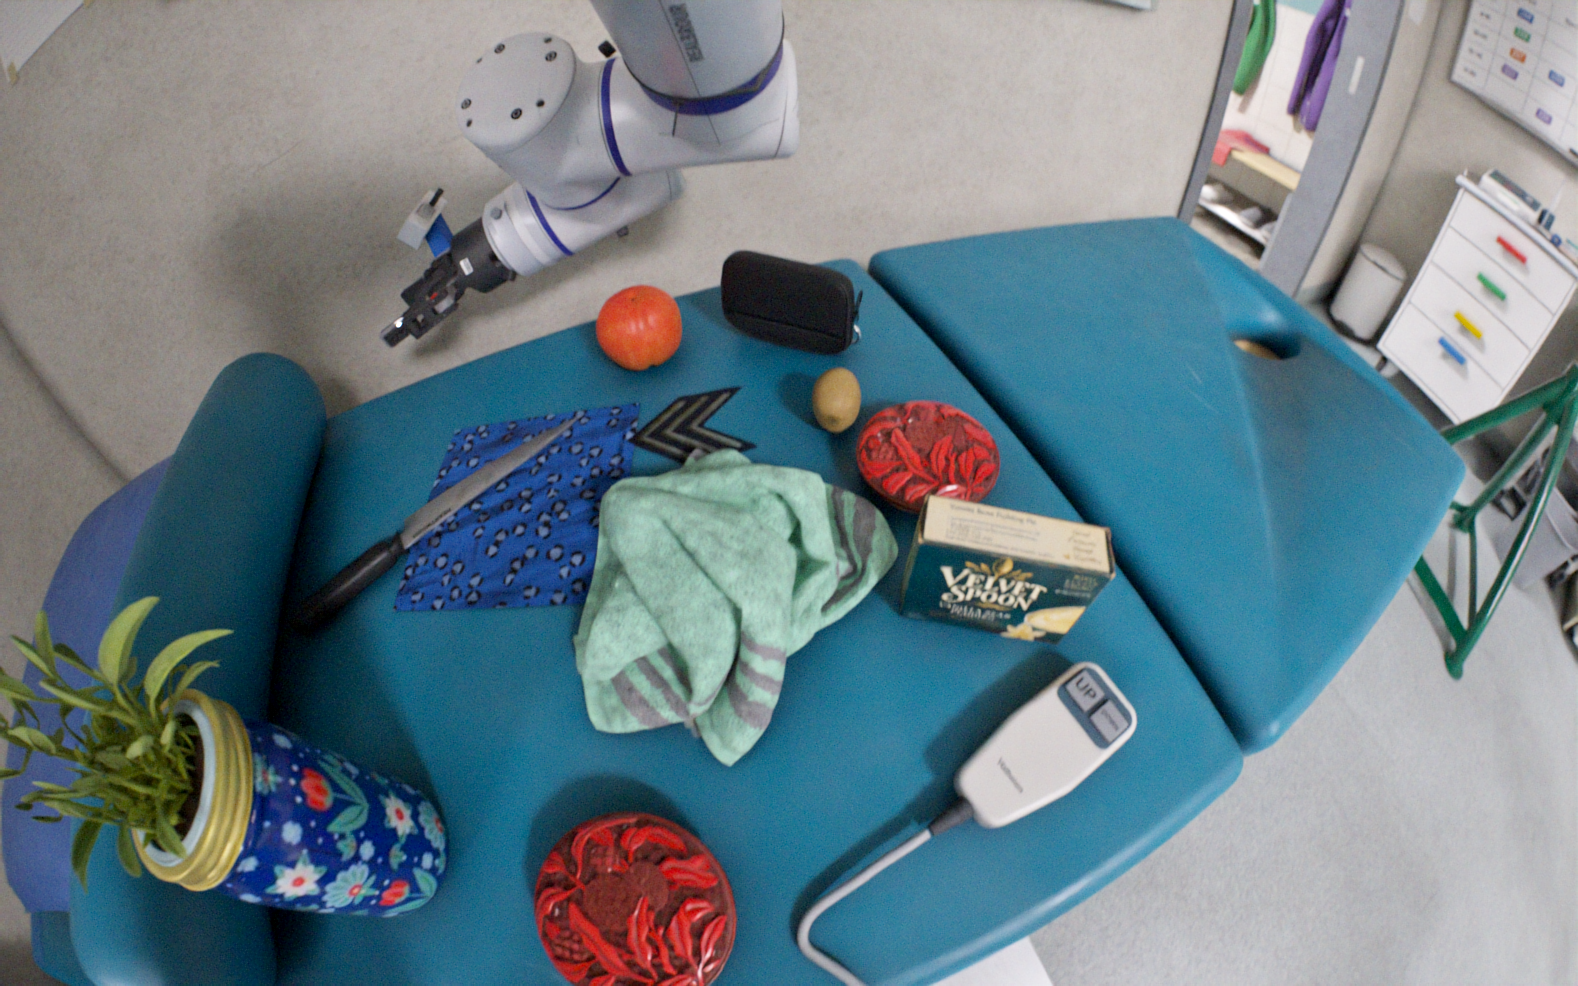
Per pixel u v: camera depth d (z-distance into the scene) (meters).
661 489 0.363
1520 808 0.388
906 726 0.295
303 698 0.288
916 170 0.787
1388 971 0.335
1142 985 0.488
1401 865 0.464
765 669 0.278
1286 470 0.405
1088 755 0.255
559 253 0.481
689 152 0.356
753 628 0.279
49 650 0.052
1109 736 0.258
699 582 0.298
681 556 0.310
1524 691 0.561
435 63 0.431
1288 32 1.370
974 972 0.272
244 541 0.277
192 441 0.275
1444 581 0.836
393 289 0.599
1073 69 0.716
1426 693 0.671
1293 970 0.422
